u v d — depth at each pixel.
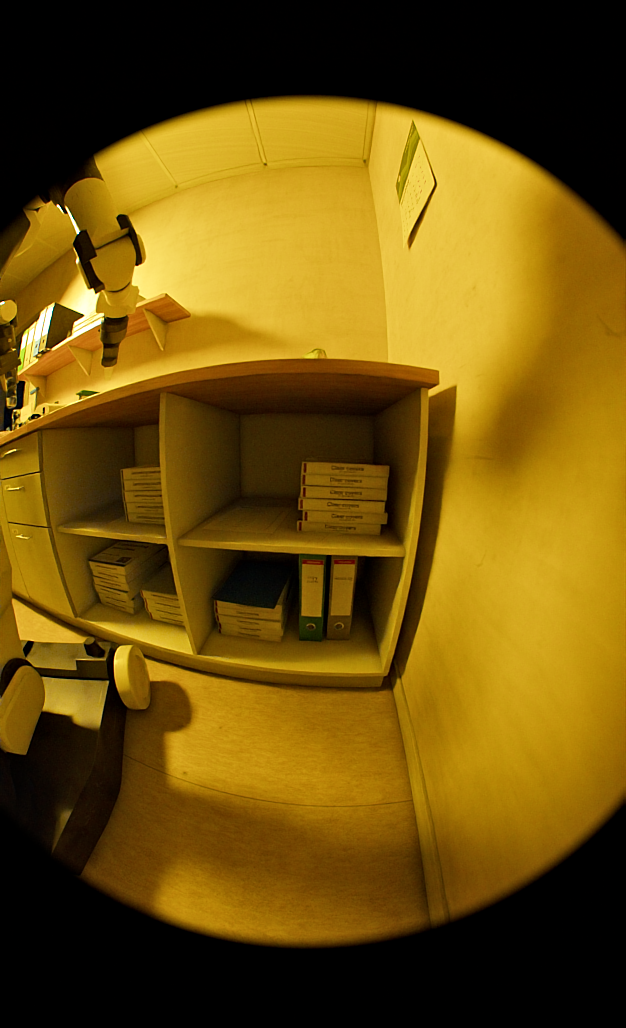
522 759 0.147
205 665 0.753
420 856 0.188
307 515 0.675
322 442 1.058
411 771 0.402
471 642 0.354
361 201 0.669
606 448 0.120
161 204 0.655
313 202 0.694
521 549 0.262
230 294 0.917
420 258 0.429
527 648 0.217
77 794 0.160
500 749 0.192
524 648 0.222
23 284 0.708
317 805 0.350
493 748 0.206
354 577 0.751
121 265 0.234
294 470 1.098
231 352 1.009
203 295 0.918
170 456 0.565
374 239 0.768
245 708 0.636
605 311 0.071
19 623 0.675
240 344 0.996
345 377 0.462
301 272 0.868
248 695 0.687
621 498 0.107
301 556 0.732
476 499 0.386
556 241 0.076
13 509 0.621
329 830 0.284
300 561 0.737
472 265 0.243
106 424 0.815
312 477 0.658
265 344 0.992
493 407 0.312
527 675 0.202
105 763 0.273
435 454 0.566
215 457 0.836
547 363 0.175
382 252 0.766
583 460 0.152
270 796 0.369
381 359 0.978
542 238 0.089
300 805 0.350
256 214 0.735
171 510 0.589
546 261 0.105
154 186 0.504
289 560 1.211
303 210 0.721
